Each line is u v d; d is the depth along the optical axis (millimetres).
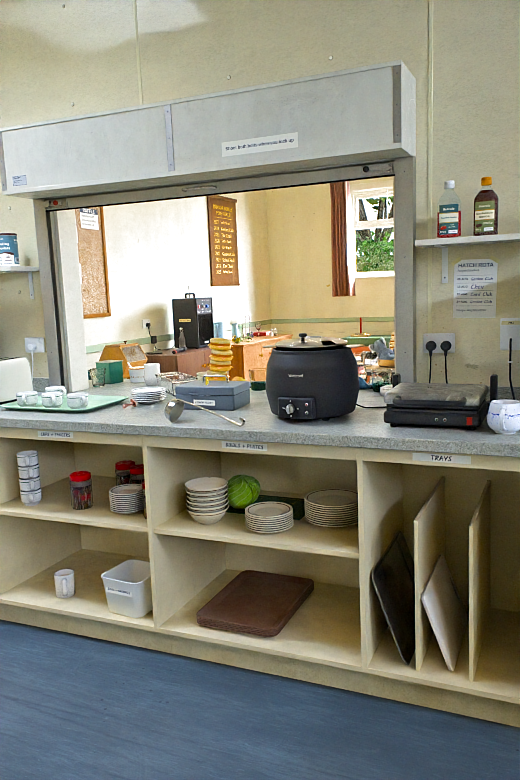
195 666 2523
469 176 2442
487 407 2263
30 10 3070
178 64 2825
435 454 2054
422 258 2549
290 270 8169
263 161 2485
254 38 2681
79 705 2320
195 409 2680
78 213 5012
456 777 1921
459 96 2417
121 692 2382
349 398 2341
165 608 2623
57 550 3250
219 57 2750
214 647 2535
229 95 2503
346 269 7824
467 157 2435
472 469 2580
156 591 2561
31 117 3156
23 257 3299
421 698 2236
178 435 2364
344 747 2056
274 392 2355
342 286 7822
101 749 2095
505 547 2576
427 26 2426
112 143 2730
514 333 2449
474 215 2342
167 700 2324
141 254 5785
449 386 2264
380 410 2509
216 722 2196
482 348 2512
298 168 2599
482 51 2368
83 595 2882
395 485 2586
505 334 2462
